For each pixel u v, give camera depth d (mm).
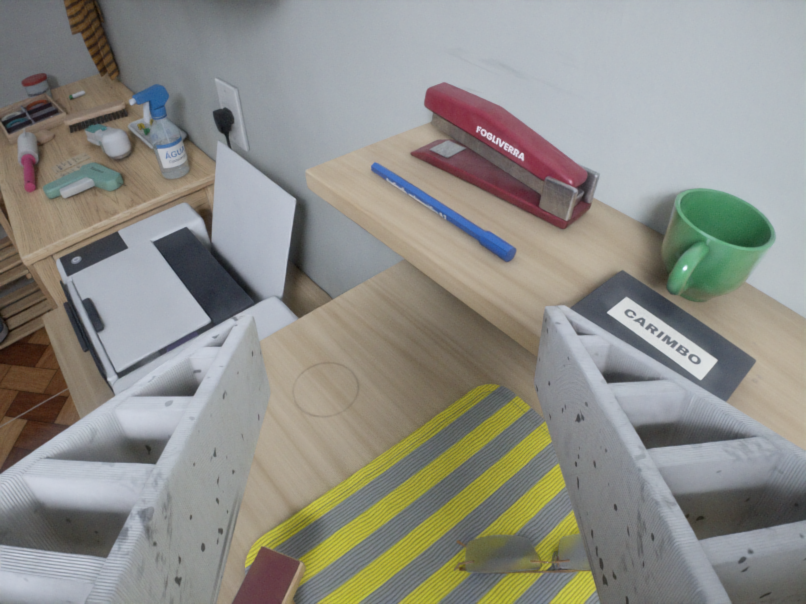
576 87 344
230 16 693
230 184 781
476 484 410
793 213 267
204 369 82
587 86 337
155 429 70
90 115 1178
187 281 732
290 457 430
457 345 526
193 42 848
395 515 390
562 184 322
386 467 421
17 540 56
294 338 530
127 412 69
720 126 279
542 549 370
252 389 91
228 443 77
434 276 324
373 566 361
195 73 911
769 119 254
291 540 373
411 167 399
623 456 59
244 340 88
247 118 818
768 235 258
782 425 227
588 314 262
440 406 472
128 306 683
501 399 472
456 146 407
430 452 432
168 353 633
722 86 266
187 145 1103
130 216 924
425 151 402
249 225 763
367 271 742
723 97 269
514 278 305
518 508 395
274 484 412
